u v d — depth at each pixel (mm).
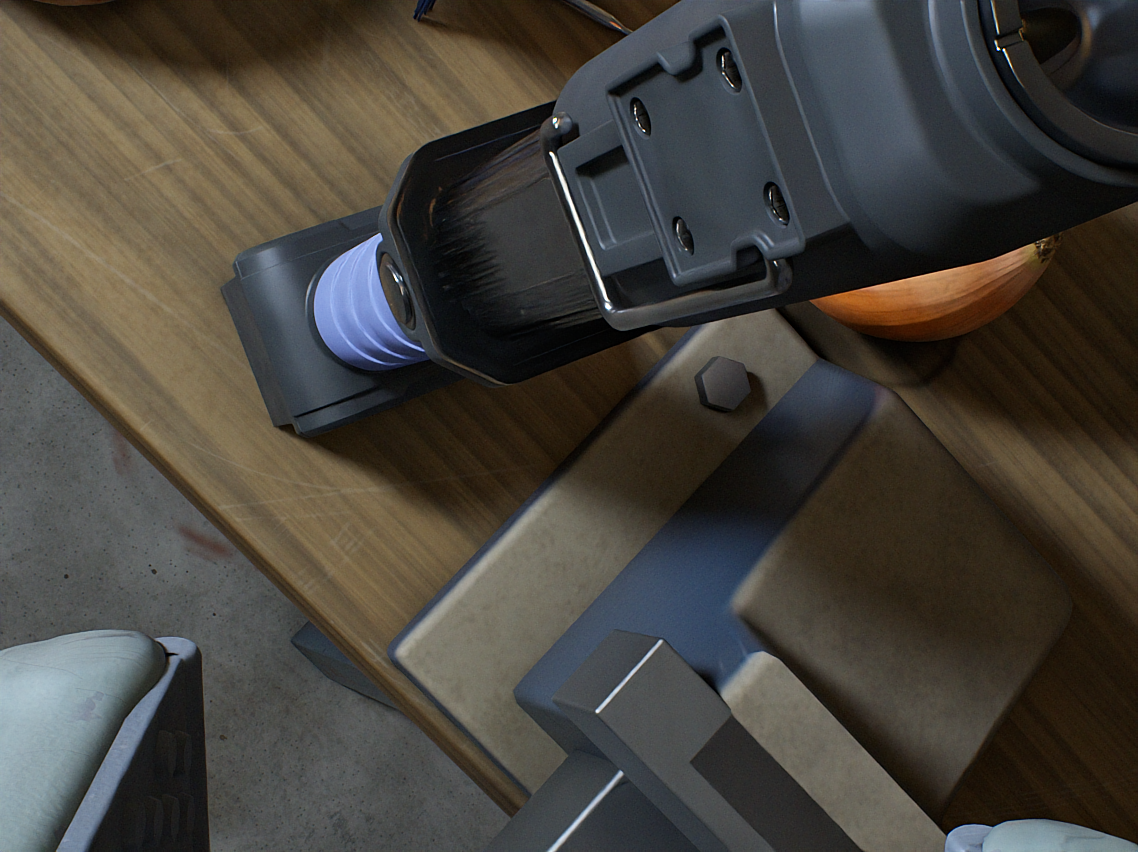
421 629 501
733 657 407
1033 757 576
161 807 106
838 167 187
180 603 1381
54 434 1356
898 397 476
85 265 489
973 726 462
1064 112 178
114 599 1366
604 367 535
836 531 453
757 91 188
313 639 1343
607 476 519
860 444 462
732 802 397
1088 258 588
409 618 514
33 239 485
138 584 1372
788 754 401
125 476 1371
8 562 1343
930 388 568
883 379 563
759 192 196
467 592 505
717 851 408
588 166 245
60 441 1357
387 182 516
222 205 501
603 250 246
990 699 465
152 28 496
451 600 504
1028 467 579
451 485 519
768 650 406
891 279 204
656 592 478
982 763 570
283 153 506
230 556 1394
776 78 188
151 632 1374
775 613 441
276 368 469
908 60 181
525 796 523
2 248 482
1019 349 579
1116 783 585
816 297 223
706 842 410
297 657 1408
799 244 190
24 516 1347
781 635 441
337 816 1414
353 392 468
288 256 464
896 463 465
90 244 489
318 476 507
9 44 484
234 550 1395
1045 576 482
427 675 501
